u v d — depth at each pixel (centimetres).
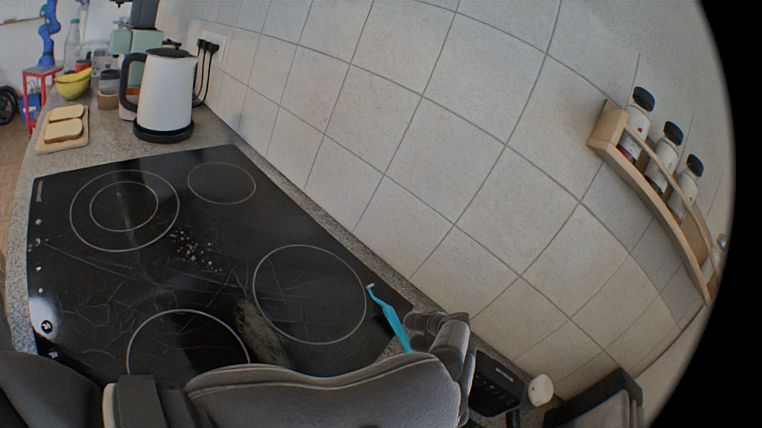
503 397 16.5
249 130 67.3
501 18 23.6
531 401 15.9
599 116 16.2
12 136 120.4
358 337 29.2
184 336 22.3
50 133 36.7
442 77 32.3
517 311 27.2
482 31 26.2
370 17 37.8
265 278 33.9
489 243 30.9
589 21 13.7
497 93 27.1
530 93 23.7
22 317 11.5
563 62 19.0
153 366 17.5
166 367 18.1
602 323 14.4
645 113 8.3
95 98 62.4
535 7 19.4
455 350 7.3
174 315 24.0
